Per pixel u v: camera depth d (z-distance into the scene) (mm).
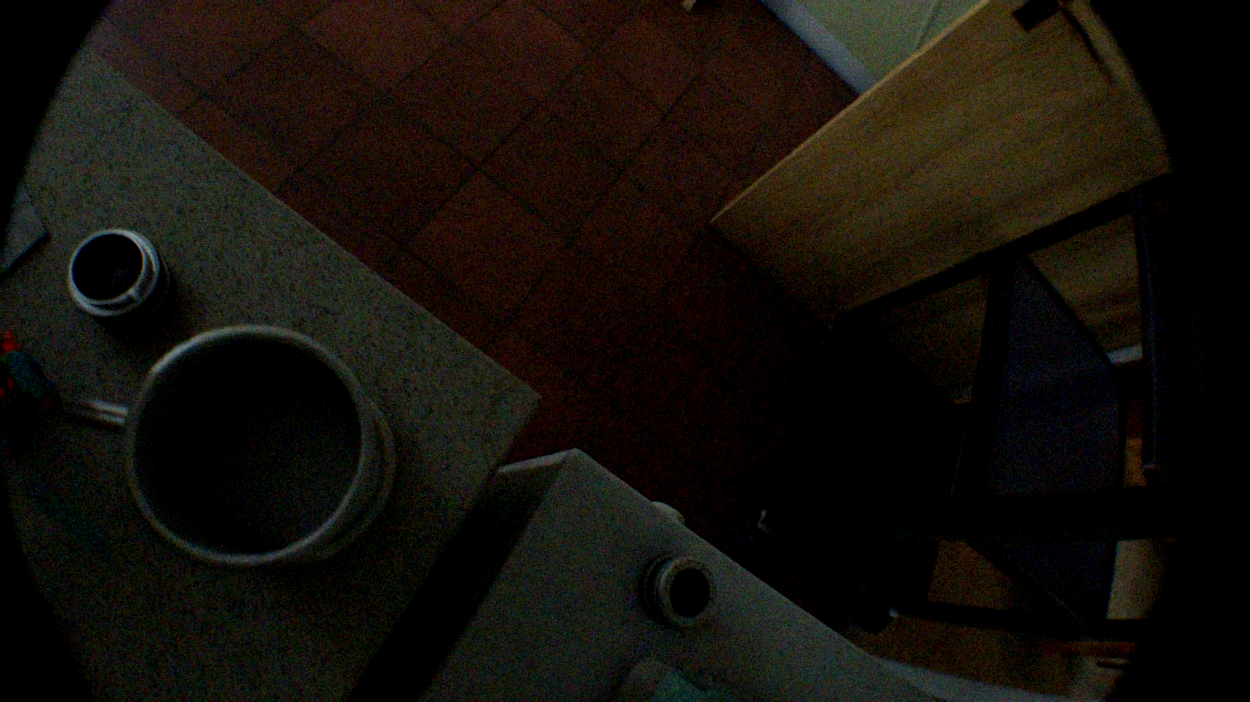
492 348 1265
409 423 305
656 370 1428
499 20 1496
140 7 1095
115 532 234
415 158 1299
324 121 1228
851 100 2086
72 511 227
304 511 266
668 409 1414
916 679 1098
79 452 235
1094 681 1977
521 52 1498
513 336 1292
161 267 248
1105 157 867
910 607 1331
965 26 850
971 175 1063
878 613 1418
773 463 1507
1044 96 860
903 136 1082
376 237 1217
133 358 255
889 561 1345
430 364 317
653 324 1457
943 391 1675
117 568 231
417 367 313
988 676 1679
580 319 1374
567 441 1285
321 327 297
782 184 1350
